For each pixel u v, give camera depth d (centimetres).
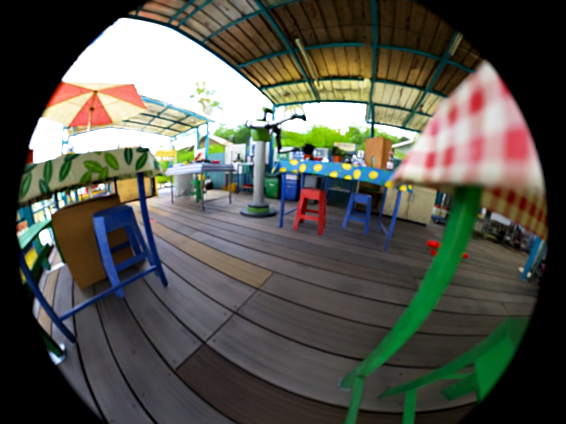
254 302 70.0
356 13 52.0
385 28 58.8
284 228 170.7
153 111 300.9
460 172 7.8
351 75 182.8
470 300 51.6
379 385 29.1
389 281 86.0
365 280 88.4
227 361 40.1
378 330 52.6
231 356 42.2
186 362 35.4
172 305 58.7
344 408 25.2
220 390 29.2
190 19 57.1
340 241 146.1
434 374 14.7
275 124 144.1
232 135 1972.1
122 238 70.9
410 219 233.8
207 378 32.2
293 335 53.6
